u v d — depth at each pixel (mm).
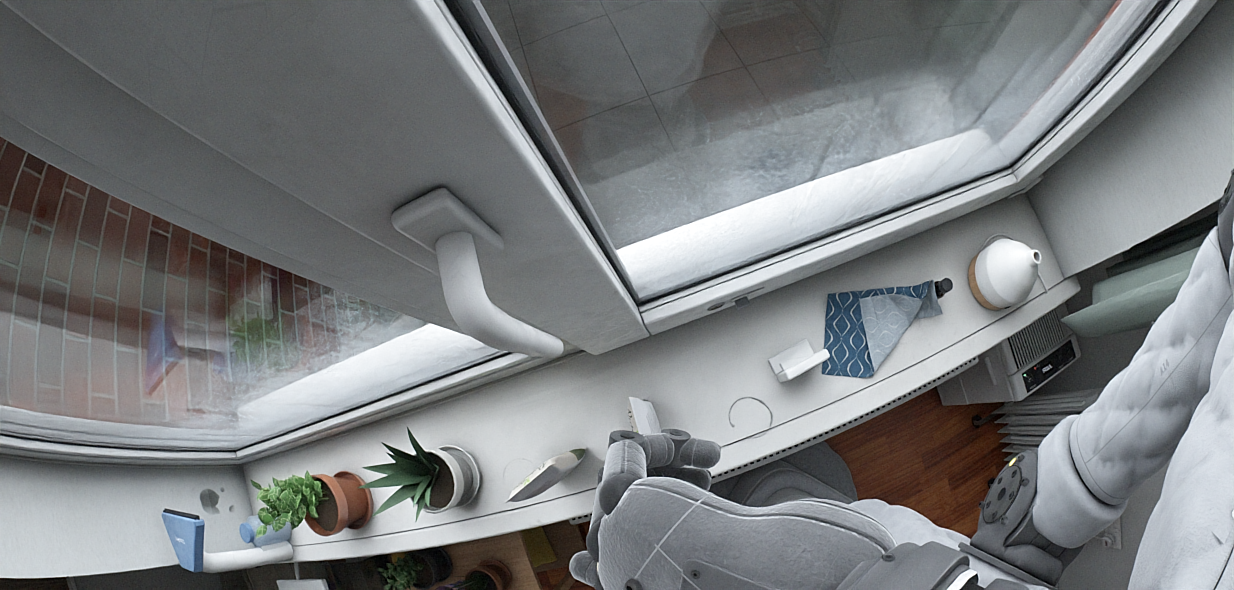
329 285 260
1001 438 1285
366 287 275
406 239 206
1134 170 350
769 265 574
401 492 582
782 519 119
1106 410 194
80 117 62
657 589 134
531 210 224
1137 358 174
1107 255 460
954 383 1235
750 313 677
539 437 685
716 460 211
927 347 619
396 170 157
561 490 661
